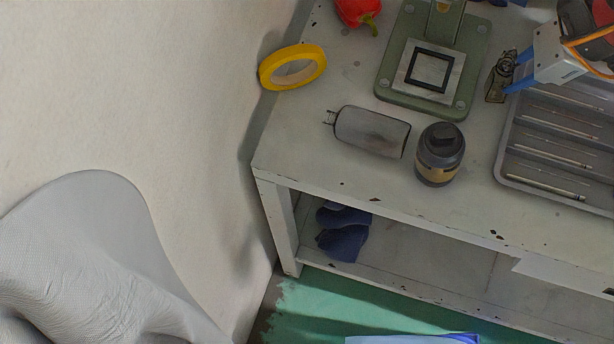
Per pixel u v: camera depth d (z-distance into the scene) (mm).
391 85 1251
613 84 1229
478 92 1262
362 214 1728
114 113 737
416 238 1756
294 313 1924
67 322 552
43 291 511
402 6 1303
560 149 1218
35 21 546
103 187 748
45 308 522
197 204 1117
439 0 1035
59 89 615
